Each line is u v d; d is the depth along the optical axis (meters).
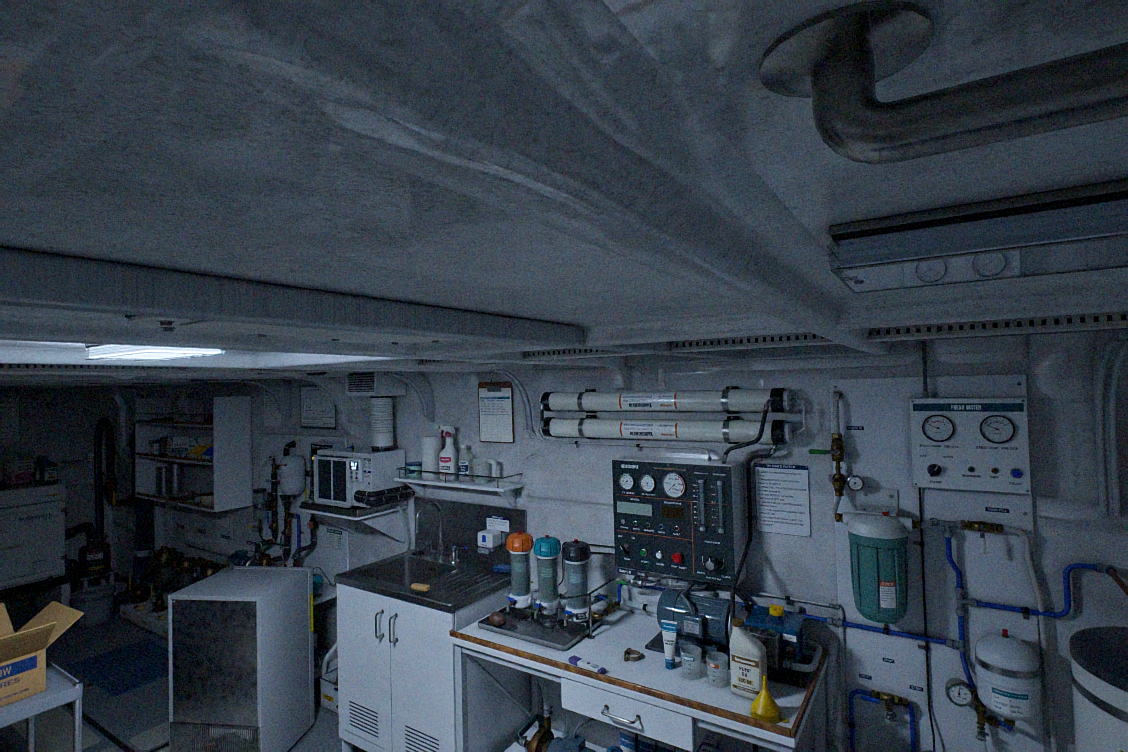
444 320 0.890
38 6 0.121
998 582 1.851
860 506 2.022
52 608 2.127
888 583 1.867
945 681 1.926
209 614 2.751
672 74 0.235
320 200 0.380
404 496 3.275
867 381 2.062
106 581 5.582
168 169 0.321
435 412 3.263
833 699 2.124
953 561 1.888
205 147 0.294
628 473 2.418
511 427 2.949
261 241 0.480
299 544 3.854
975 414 1.839
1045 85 0.180
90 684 3.650
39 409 5.217
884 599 1.868
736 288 0.555
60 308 0.522
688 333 1.116
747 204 0.402
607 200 0.302
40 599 5.003
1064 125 0.185
